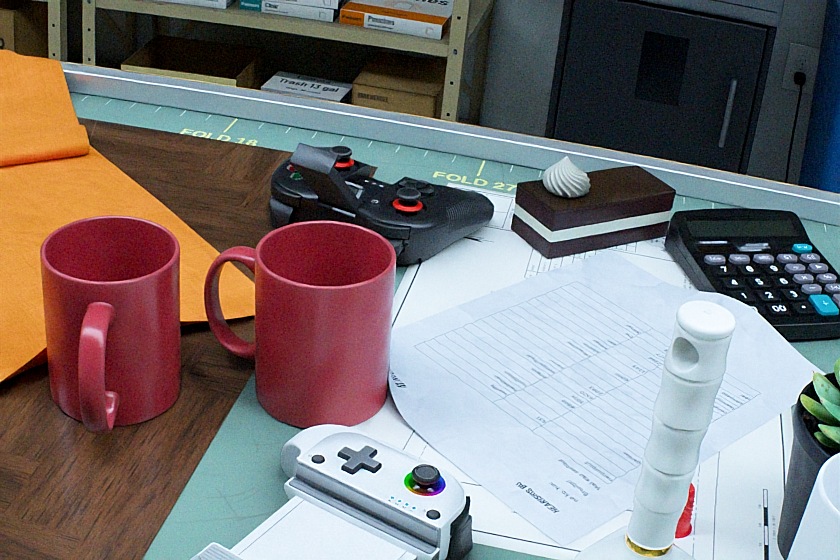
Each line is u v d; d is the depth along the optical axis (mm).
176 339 707
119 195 949
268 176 1007
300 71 3261
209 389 742
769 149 3083
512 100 3175
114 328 666
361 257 743
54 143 991
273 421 722
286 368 701
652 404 772
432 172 1045
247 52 3099
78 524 623
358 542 611
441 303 858
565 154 1059
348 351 694
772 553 655
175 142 1050
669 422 531
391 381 746
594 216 930
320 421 714
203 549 588
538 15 3051
